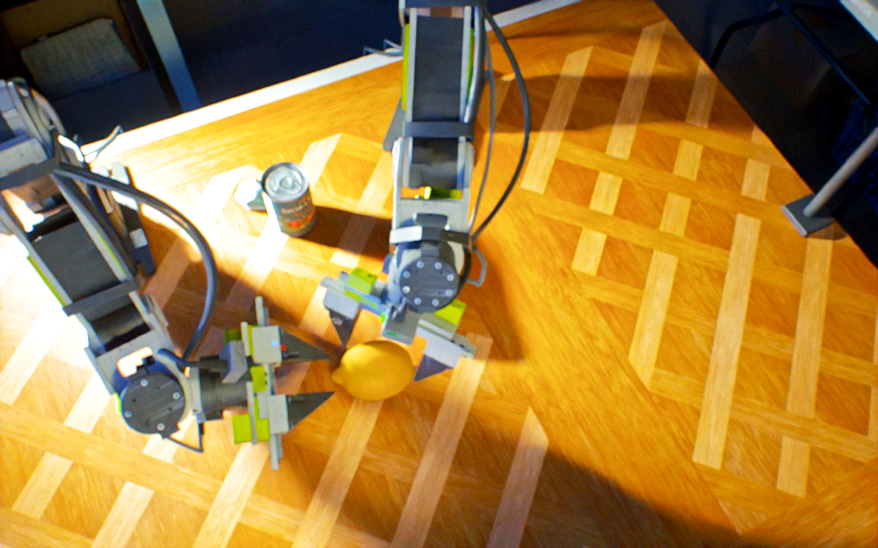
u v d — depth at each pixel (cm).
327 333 104.3
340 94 124.5
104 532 90.6
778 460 99.4
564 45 132.5
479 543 92.4
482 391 101.6
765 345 107.2
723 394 103.4
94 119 192.8
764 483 97.8
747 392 103.7
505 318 106.9
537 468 97.1
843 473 99.1
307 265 109.1
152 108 199.1
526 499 95.2
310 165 117.4
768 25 220.9
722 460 99.0
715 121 126.3
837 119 220.1
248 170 116.3
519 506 94.7
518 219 114.9
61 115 186.8
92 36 200.2
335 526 92.4
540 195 117.2
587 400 101.8
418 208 76.2
